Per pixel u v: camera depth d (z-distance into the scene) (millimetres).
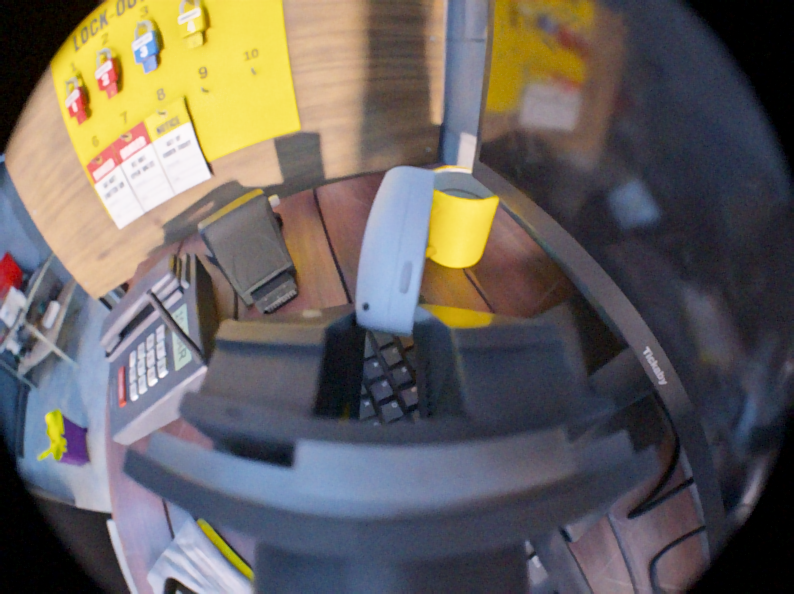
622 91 70
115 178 221
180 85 197
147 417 156
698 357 72
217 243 196
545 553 106
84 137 131
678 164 61
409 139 452
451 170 273
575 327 235
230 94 255
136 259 361
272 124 328
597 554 95
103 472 500
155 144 234
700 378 69
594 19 51
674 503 92
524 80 131
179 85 196
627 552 82
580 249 155
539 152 156
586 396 189
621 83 68
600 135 102
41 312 696
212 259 303
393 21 252
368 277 81
